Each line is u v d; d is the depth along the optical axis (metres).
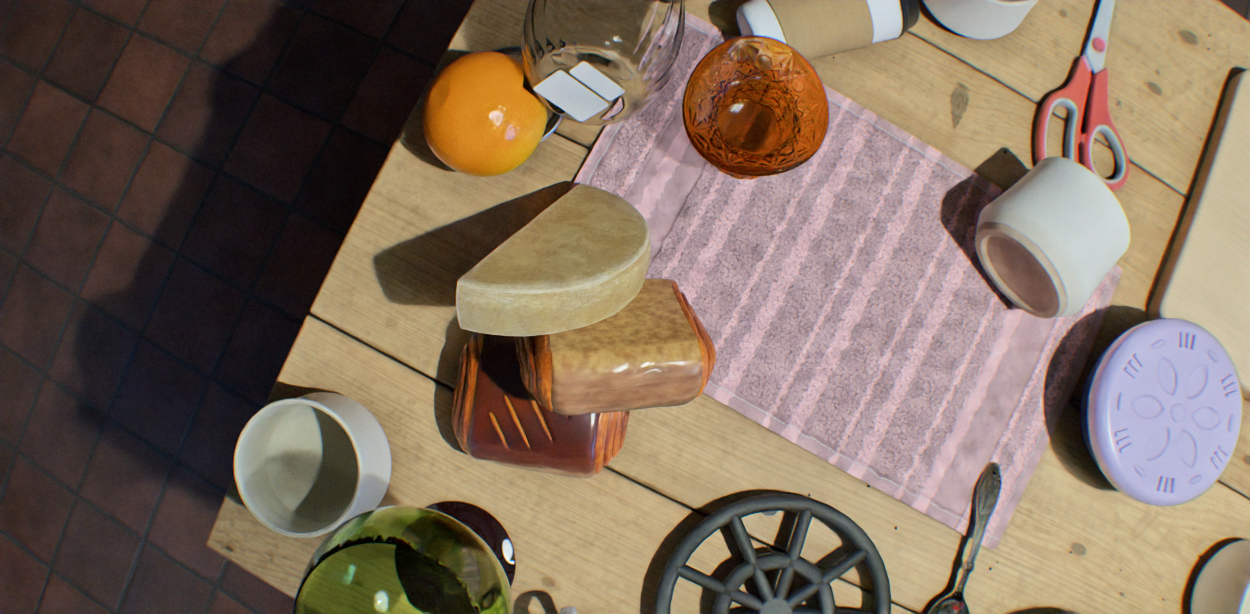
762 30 0.545
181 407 1.475
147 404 1.475
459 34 0.595
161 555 1.458
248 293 1.488
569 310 0.471
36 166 1.504
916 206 0.583
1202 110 0.593
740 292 0.579
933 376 0.576
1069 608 0.570
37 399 1.475
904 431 0.574
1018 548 0.573
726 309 0.578
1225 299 0.561
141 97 1.512
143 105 1.511
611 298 0.484
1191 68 0.595
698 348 0.475
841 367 0.576
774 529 0.574
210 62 1.515
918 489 0.571
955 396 0.575
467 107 0.512
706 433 0.578
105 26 1.522
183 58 1.516
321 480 0.568
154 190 1.500
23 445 1.470
